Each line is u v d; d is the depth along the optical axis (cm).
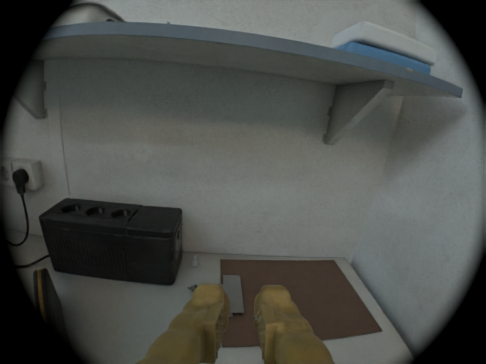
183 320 8.5
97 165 47.4
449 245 33.5
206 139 47.5
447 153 35.8
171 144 47.2
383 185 53.0
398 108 48.4
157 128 45.8
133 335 33.1
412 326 37.7
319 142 49.8
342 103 42.7
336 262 59.0
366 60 25.9
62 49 29.5
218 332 8.9
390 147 51.4
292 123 47.8
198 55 32.5
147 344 32.2
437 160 37.9
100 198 50.1
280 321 8.4
